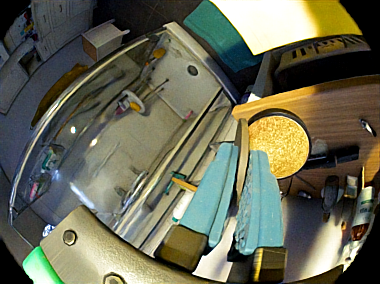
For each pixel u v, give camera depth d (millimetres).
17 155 581
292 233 218
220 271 271
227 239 366
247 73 855
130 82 1406
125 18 862
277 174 100
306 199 254
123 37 1132
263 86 227
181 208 552
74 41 976
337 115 81
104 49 969
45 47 577
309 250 130
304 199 260
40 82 778
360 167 63
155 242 567
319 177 172
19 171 246
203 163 811
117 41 1031
